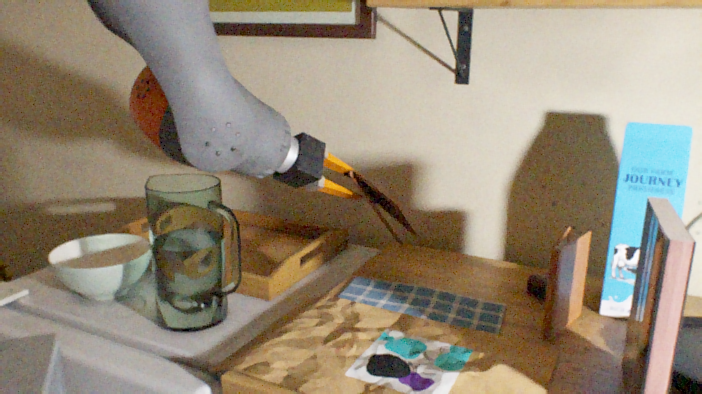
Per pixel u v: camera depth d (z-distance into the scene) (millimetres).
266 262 1040
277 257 1062
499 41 958
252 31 1142
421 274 968
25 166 1590
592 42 898
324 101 1131
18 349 685
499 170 1012
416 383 672
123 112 1376
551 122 954
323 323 803
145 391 726
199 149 710
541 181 984
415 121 1058
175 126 695
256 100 798
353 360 715
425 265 1004
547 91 945
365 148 1116
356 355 726
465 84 997
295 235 1171
